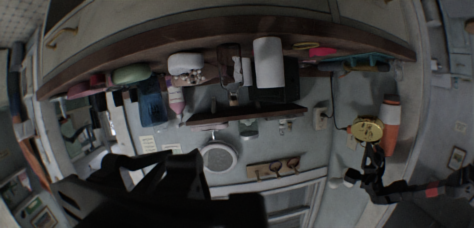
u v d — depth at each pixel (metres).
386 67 0.227
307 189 0.906
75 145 2.399
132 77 0.209
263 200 0.054
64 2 0.129
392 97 0.295
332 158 0.765
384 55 0.222
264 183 0.762
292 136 0.724
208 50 0.238
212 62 0.383
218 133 0.680
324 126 0.690
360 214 0.487
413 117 0.256
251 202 0.050
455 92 0.379
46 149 0.552
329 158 0.794
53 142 0.584
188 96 0.623
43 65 0.128
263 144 0.718
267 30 0.171
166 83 0.530
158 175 0.120
